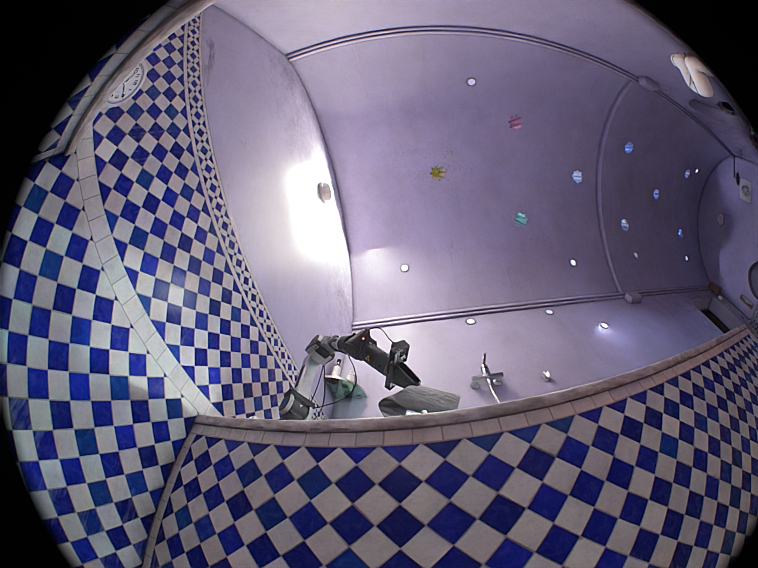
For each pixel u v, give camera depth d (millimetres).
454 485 309
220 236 613
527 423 368
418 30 745
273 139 907
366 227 2273
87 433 150
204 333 543
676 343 1268
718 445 154
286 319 1073
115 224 236
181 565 164
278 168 995
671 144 1085
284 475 347
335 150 1816
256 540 244
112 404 229
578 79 938
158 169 318
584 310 1885
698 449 183
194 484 314
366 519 281
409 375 647
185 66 217
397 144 1816
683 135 838
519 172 1950
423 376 1606
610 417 325
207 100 406
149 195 314
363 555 236
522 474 298
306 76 1069
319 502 306
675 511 135
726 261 1299
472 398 1396
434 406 533
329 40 756
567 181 1932
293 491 322
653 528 140
